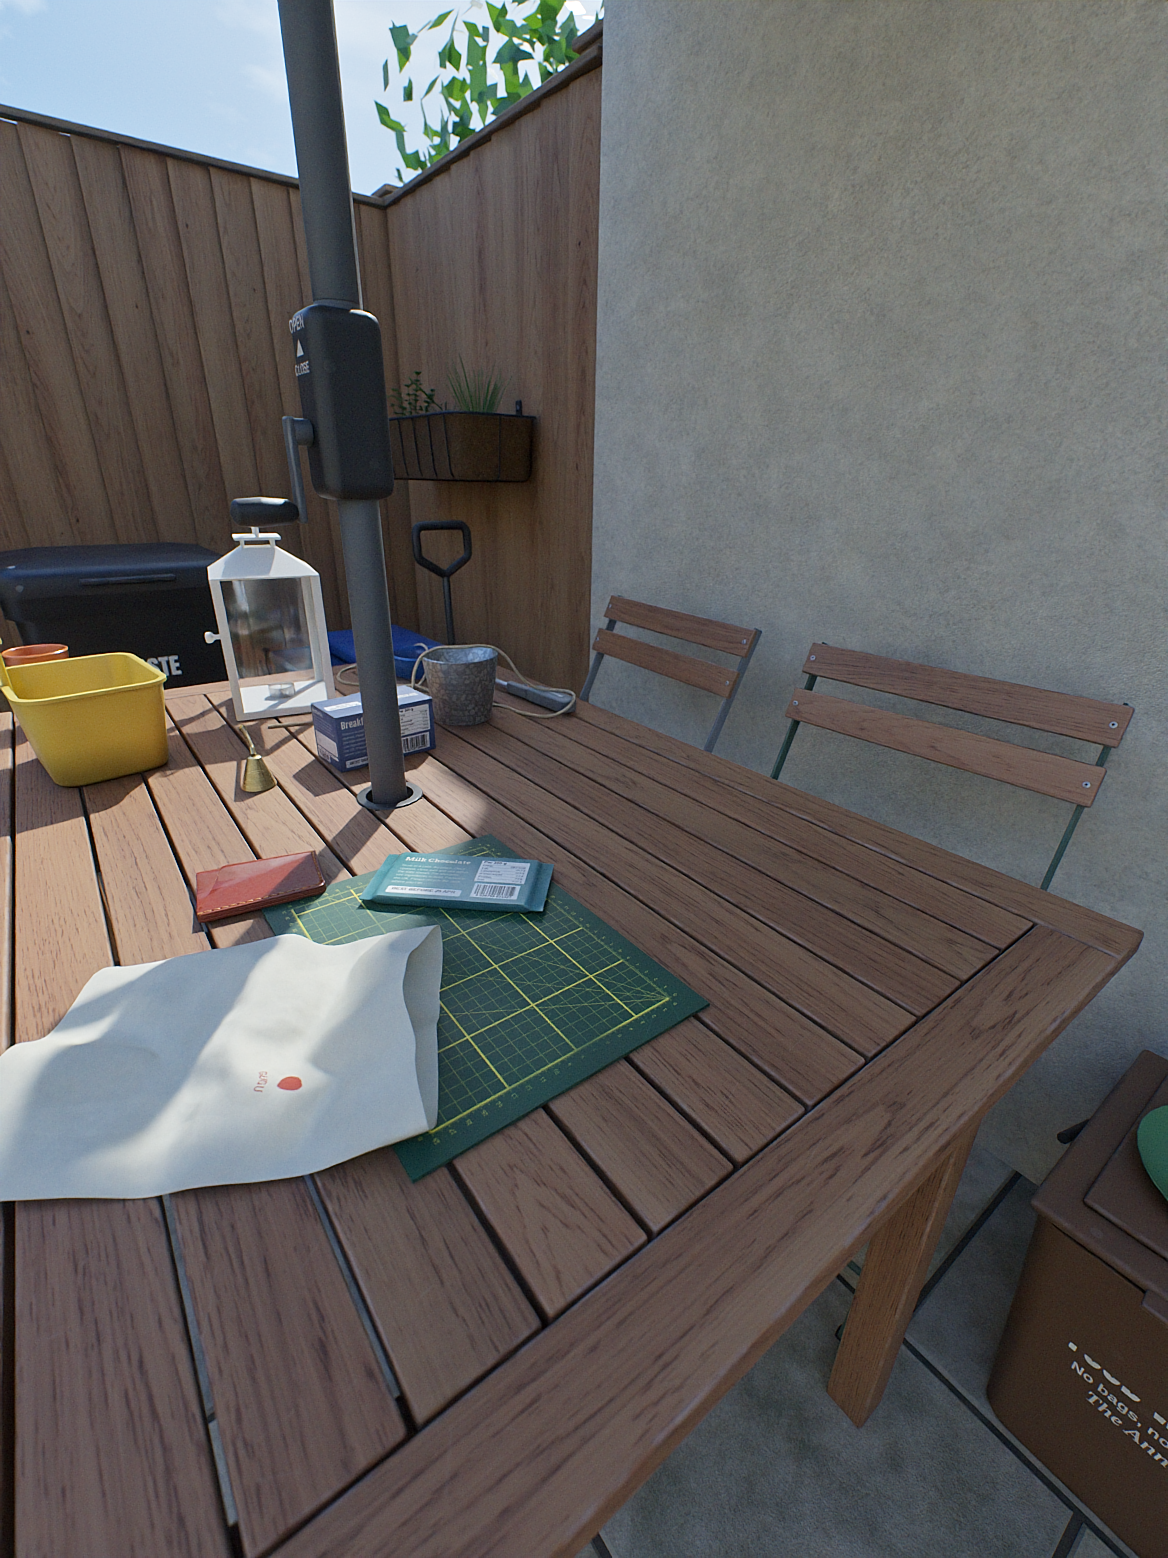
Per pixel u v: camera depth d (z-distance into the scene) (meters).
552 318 1.598
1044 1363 0.767
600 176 1.379
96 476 1.879
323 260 0.556
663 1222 0.335
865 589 1.135
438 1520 0.238
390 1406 0.267
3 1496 0.245
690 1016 0.462
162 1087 0.400
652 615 1.368
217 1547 0.231
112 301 1.775
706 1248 0.323
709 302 1.245
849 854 0.668
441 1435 0.259
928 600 1.057
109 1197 0.340
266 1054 0.412
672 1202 0.344
